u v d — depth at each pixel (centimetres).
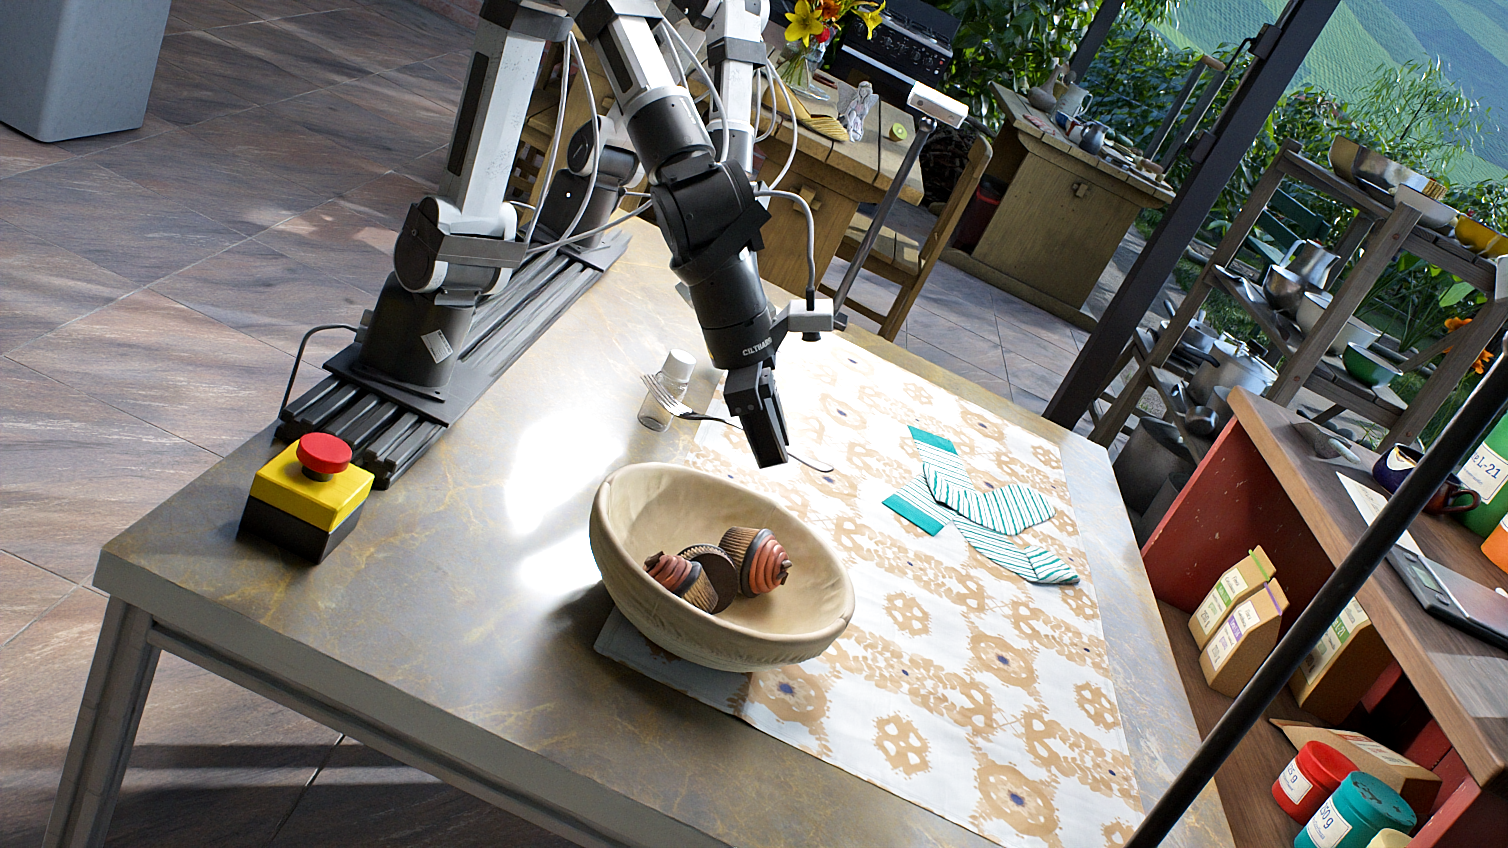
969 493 164.0
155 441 218.2
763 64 149.4
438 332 114.8
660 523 115.8
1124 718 130.6
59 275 250.6
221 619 87.1
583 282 161.8
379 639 90.7
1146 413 455.3
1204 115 1158.0
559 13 107.0
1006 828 104.5
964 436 184.2
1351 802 160.9
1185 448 378.9
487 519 110.3
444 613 96.5
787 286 333.5
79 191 284.7
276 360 259.1
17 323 230.3
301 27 474.8
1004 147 689.1
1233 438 209.2
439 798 176.7
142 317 250.7
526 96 110.1
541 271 159.9
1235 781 176.3
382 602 94.4
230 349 254.9
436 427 114.7
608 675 98.8
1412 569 152.6
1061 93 686.6
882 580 133.2
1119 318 424.2
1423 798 181.6
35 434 205.8
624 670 100.3
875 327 467.0
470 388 121.9
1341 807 162.1
